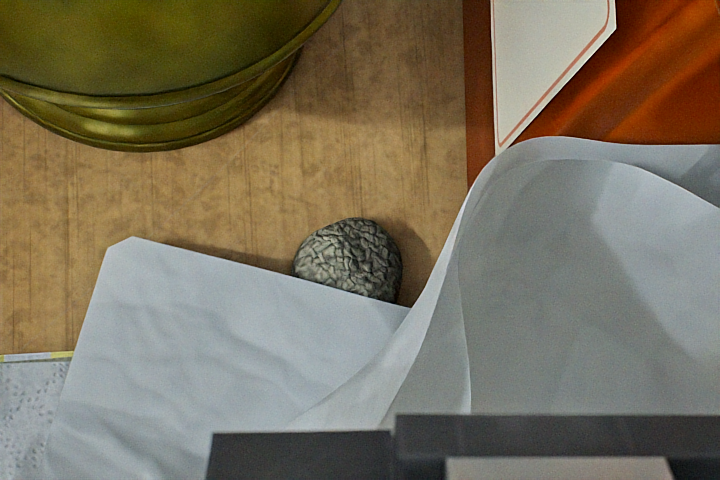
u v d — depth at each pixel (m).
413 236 0.343
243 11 0.240
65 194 0.320
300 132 0.341
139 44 0.234
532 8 0.272
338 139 0.344
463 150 0.353
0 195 0.316
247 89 0.328
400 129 0.349
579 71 0.235
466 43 0.350
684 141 0.240
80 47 0.232
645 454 0.108
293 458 0.109
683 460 0.109
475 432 0.108
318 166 0.340
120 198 0.324
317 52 0.348
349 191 0.341
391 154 0.347
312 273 0.316
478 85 0.332
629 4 0.206
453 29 0.361
